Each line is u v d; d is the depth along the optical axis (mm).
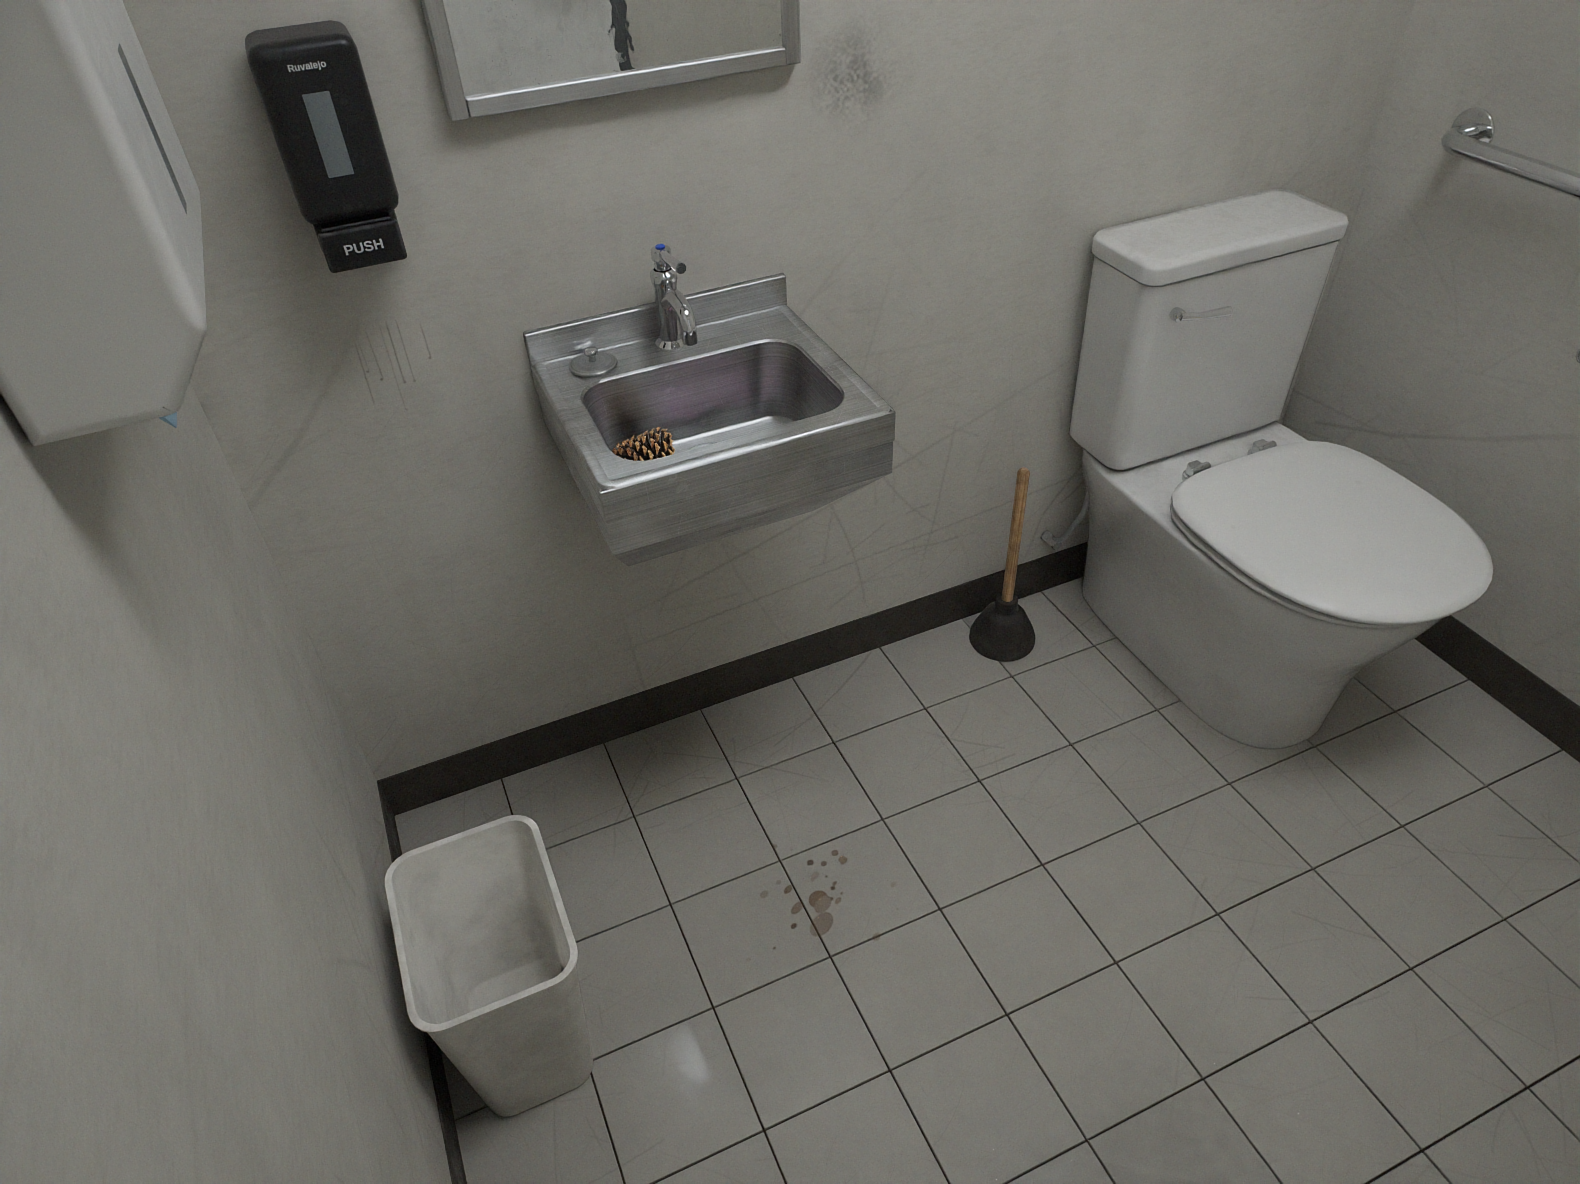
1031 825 1843
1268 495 1774
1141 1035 1554
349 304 1351
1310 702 1846
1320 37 1728
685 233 1480
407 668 1732
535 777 1969
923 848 1816
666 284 1442
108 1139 509
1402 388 2007
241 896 848
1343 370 2119
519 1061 1400
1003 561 2197
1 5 551
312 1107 855
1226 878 1748
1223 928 1680
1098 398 1875
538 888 1571
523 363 1496
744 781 1943
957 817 1863
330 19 1162
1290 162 1864
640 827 1874
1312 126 1835
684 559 1837
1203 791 1884
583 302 1479
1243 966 1630
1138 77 1631
